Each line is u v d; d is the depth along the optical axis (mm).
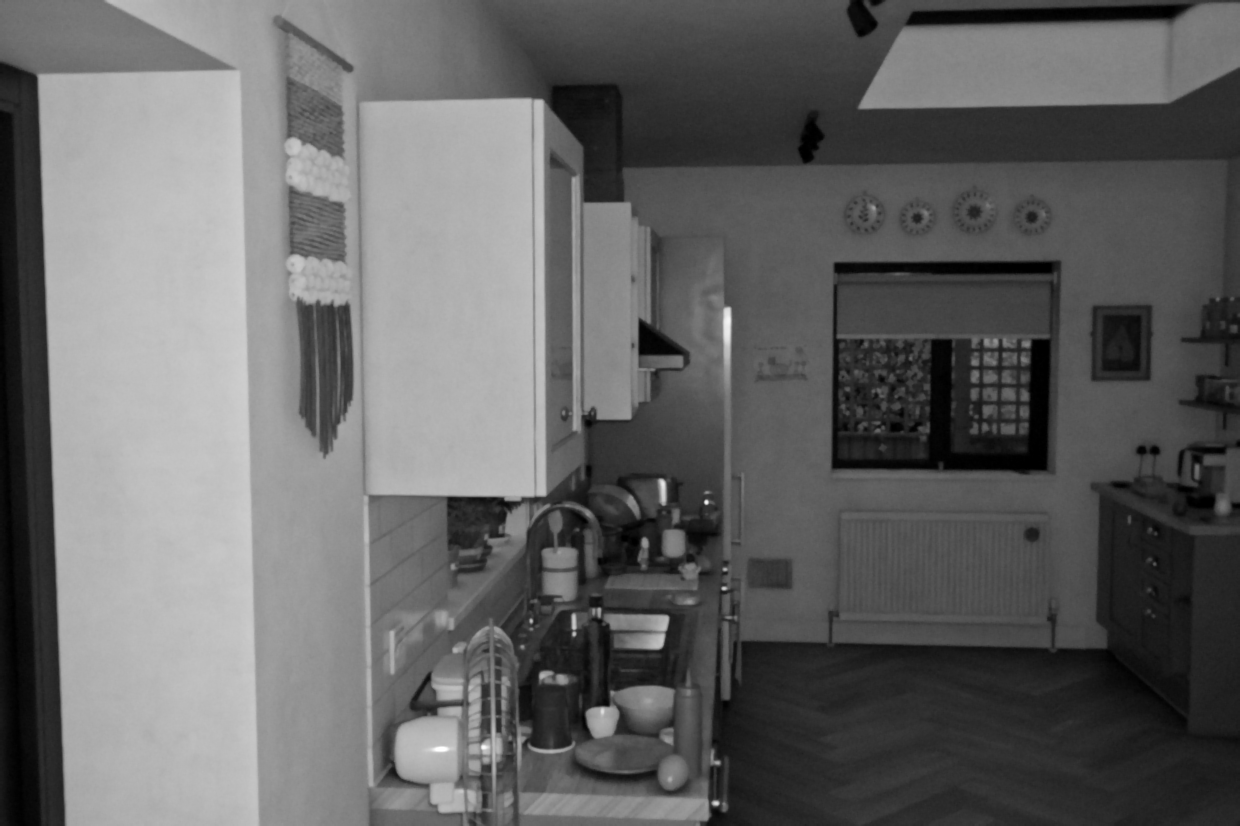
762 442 6632
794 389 6594
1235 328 5796
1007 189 6411
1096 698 5666
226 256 1642
